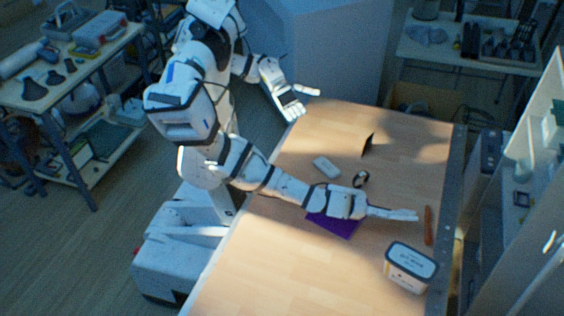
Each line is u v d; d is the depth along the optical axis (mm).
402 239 1384
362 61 2569
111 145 2583
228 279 1288
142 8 3401
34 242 2310
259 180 1286
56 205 2494
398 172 1601
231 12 1293
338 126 1799
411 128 1783
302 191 1277
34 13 4292
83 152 2341
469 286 1949
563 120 1432
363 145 1616
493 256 1764
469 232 2098
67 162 2162
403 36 2625
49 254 2254
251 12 2814
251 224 1435
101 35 2232
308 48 2339
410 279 1206
